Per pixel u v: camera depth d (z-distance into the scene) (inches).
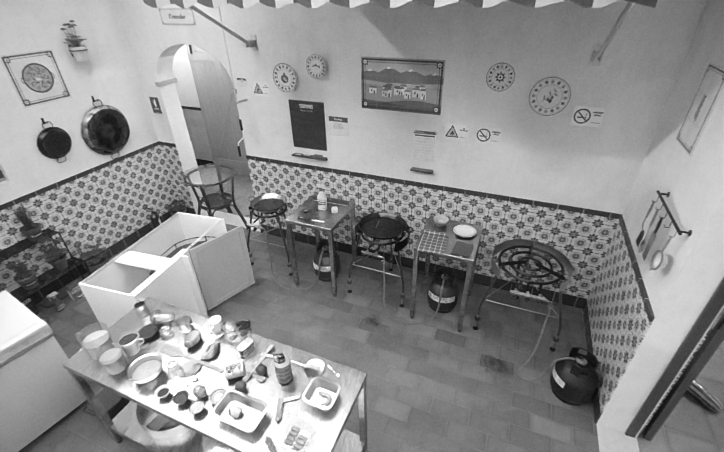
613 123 111.98
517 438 104.84
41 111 143.01
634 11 97.85
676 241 82.71
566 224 132.09
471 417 110.17
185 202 204.12
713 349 83.45
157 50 164.00
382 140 143.83
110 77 164.18
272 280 163.65
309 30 133.56
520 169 129.19
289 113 153.92
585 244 133.01
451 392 117.06
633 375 95.14
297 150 161.61
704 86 83.80
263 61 146.71
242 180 250.15
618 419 104.02
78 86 153.15
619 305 107.86
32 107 140.14
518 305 148.23
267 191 179.92
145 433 99.98
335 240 178.65
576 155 120.20
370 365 125.95
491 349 130.58
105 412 99.24
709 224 71.96
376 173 152.11
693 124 85.32
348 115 144.13
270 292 157.19
